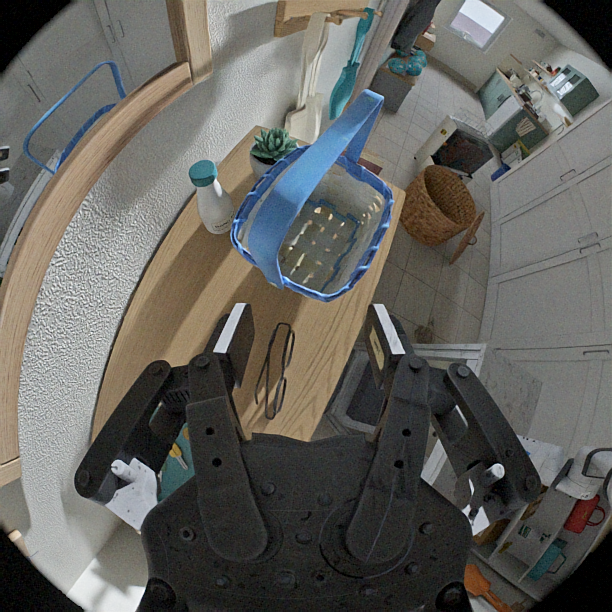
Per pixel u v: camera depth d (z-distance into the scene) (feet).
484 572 1.208
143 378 0.214
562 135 2.419
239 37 0.562
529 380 1.417
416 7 1.911
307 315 1.127
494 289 4.866
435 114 6.454
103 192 0.555
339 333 1.139
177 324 1.015
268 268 0.532
